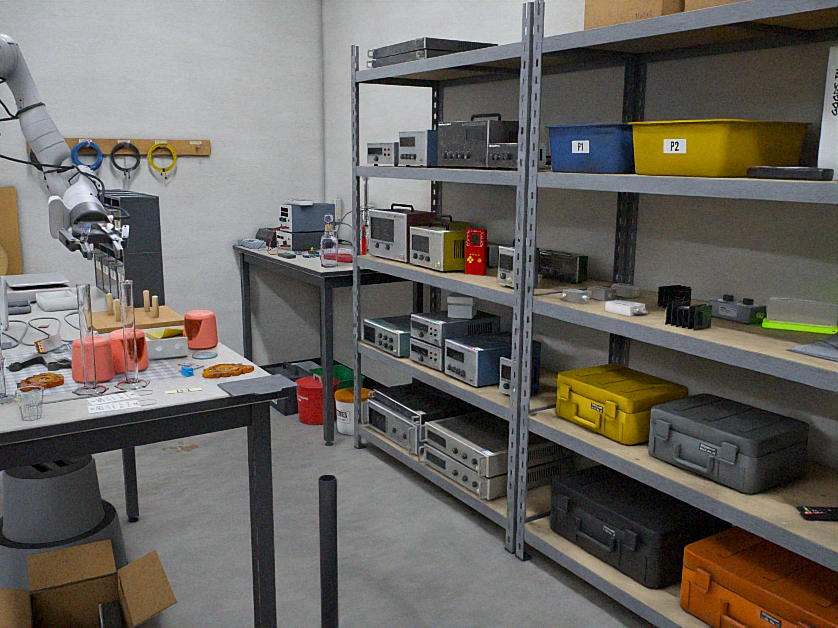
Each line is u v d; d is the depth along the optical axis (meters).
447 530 2.922
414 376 3.209
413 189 3.936
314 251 4.124
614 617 2.379
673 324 2.134
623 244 2.751
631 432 2.335
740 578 2.033
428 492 3.249
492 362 2.923
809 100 2.152
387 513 3.056
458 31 3.486
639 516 2.371
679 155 2.013
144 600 2.117
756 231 2.329
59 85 3.943
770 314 2.115
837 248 2.126
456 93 3.545
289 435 3.894
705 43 2.383
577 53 2.490
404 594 2.495
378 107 4.152
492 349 2.912
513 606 2.433
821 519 1.875
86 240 1.558
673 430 2.184
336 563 1.417
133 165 4.195
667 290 2.379
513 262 2.660
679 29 1.945
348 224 4.418
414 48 3.057
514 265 2.583
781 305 2.090
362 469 3.481
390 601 2.455
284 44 4.518
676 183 1.998
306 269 3.674
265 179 4.596
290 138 4.634
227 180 4.478
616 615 2.390
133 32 4.083
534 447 2.958
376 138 4.203
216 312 4.577
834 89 1.760
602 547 2.433
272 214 4.656
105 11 3.996
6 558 2.369
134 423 1.511
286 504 3.128
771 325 2.102
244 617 2.364
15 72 1.724
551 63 2.932
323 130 4.736
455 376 3.021
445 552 2.760
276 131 4.581
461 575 2.610
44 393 1.553
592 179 2.247
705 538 2.238
